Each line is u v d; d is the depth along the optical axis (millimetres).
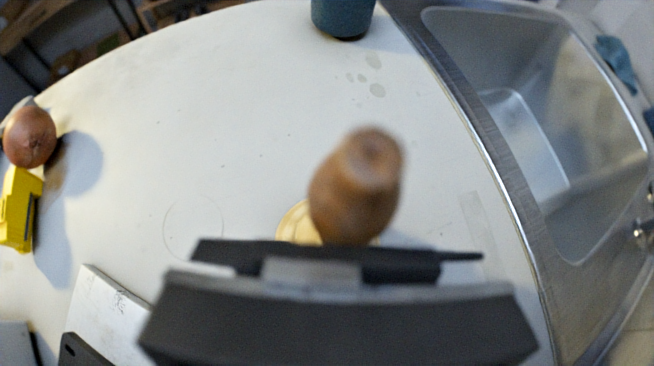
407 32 281
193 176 207
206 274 60
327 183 51
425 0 318
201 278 58
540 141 554
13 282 148
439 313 54
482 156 229
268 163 214
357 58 262
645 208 227
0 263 150
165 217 193
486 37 399
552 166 530
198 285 56
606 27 423
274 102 236
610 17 388
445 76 258
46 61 1103
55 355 134
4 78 801
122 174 203
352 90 246
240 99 235
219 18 281
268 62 254
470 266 193
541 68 497
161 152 212
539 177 515
